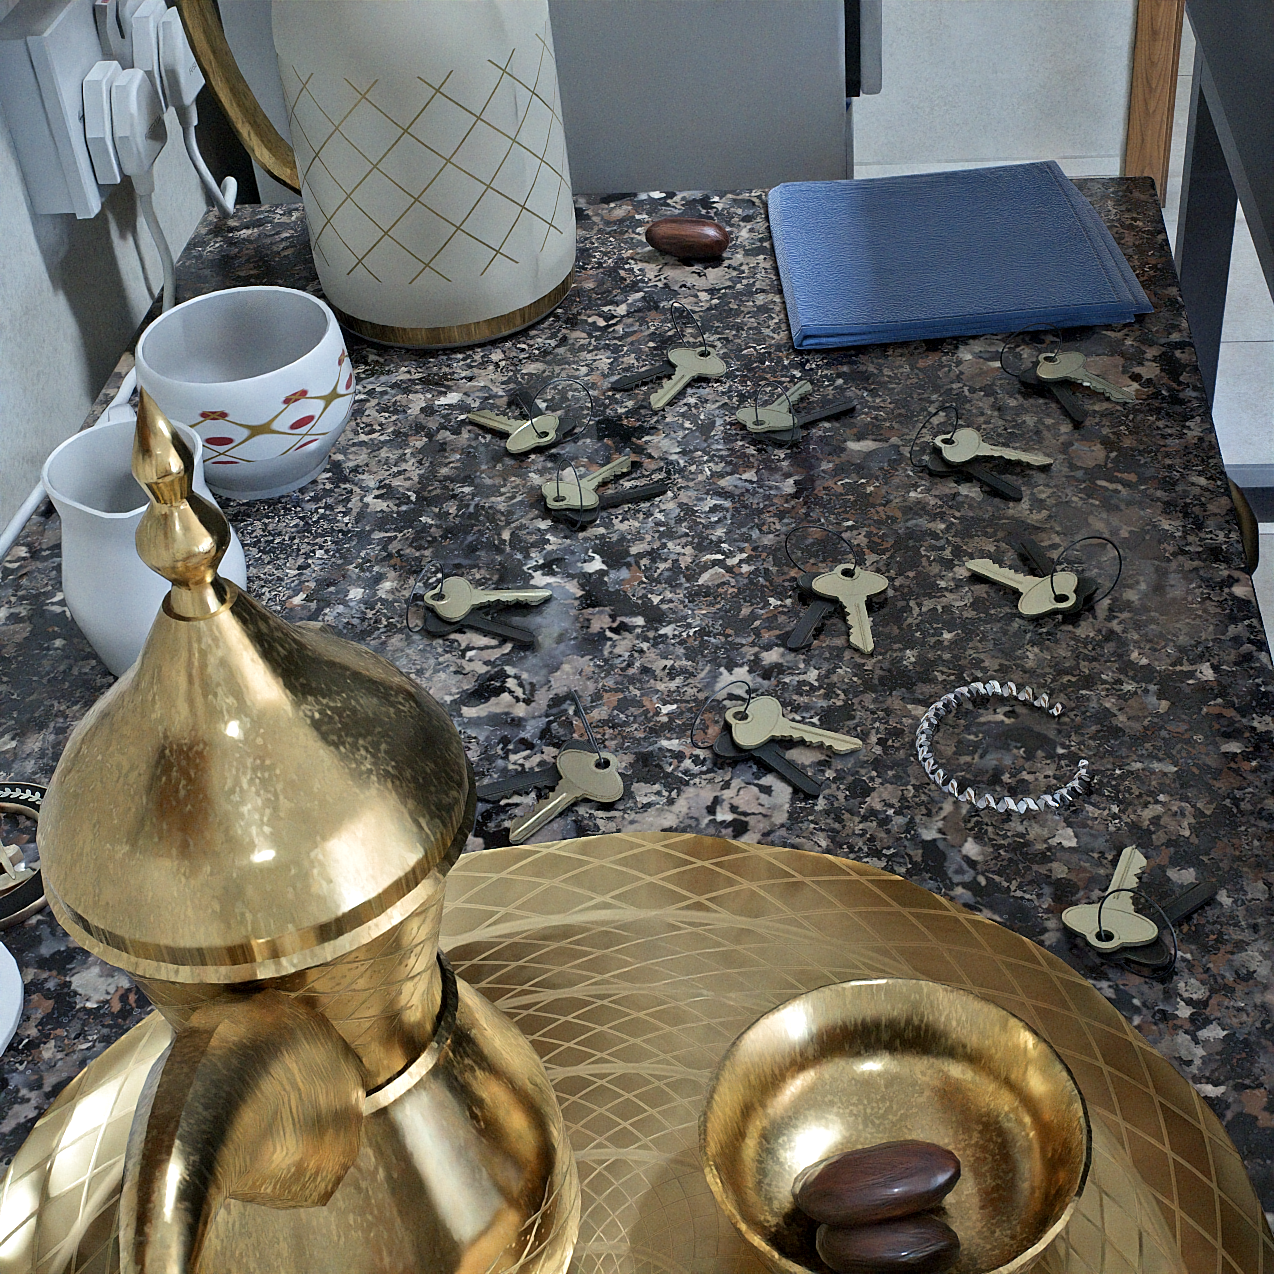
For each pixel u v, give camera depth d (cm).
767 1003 61.1
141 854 40.8
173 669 40.7
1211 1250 52.4
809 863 64.0
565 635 77.0
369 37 85.4
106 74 91.1
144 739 41.1
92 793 41.7
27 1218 56.0
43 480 72.3
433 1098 48.0
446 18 85.4
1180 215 179.4
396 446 88.8
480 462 87.2
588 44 107.9
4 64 88.1
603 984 62.2
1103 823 66.6
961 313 92.5
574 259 97.9
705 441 87.1
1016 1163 54.2
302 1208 45.7
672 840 65.3
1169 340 90.6
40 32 87.2
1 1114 60.6
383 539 83.1
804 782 69.0
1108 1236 53.7
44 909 67.4
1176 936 62.4
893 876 63.1
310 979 42.5
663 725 72.3
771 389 90.0
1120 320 91.8
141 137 91.7
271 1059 38.8
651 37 107.3
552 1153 51.4
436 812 42.8
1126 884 63.7
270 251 105.0
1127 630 74.5
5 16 89.8
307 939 41.0
